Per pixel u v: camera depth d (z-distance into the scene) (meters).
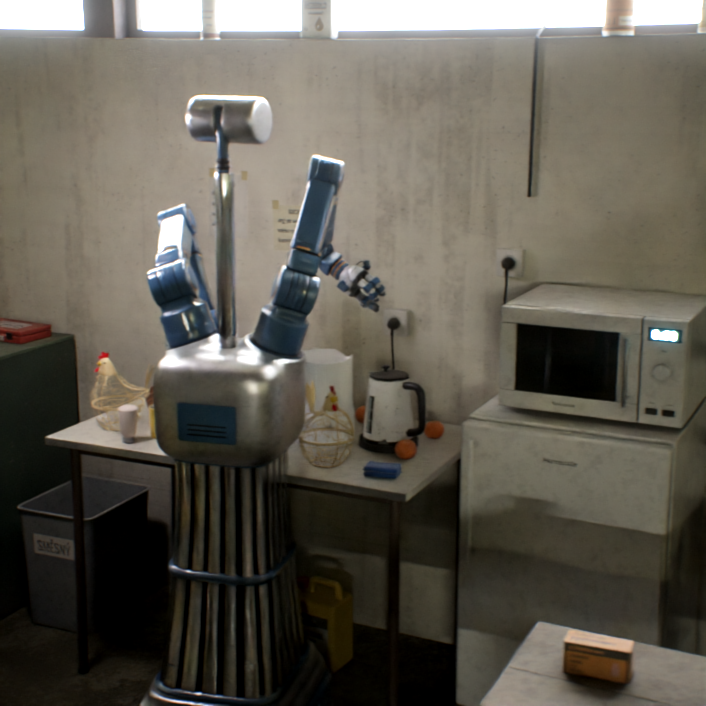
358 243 3.953
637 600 3.115
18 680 3.883
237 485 3.234
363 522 4.161
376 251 3.931
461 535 3.291
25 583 4.387
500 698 1.914
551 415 3.278
